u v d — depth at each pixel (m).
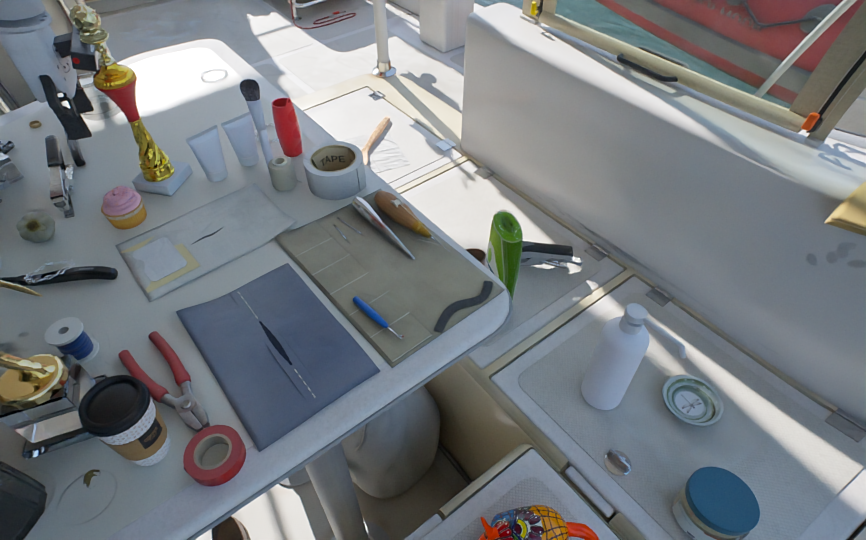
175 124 1.071
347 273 0.778
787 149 0.826
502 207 1.285
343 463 0.804
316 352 0.685
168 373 0.675
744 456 0.857
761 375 0.957
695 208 0.949
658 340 1.012
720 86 0.901
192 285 0.775
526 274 1.135
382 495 1.229
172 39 3.025
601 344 0.820
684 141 0.907
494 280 0.767
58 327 0.669
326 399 0.637
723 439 0.876
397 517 1.239
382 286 0.759
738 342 1.005
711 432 0.885
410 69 2.712
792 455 0.858
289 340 0.701
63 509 0.566
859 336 0.830
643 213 1.049
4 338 0.720
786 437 0.877
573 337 1.022
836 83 0.785
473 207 1.289
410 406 1.084
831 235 0.790
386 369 0.670
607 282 1.121
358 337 0.704
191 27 3.129
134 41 3.018
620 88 0.972
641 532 0.787
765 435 0.880
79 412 0.518
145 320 0.734
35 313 0.747
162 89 1.170
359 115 1.584
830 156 0.809
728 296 0.977
